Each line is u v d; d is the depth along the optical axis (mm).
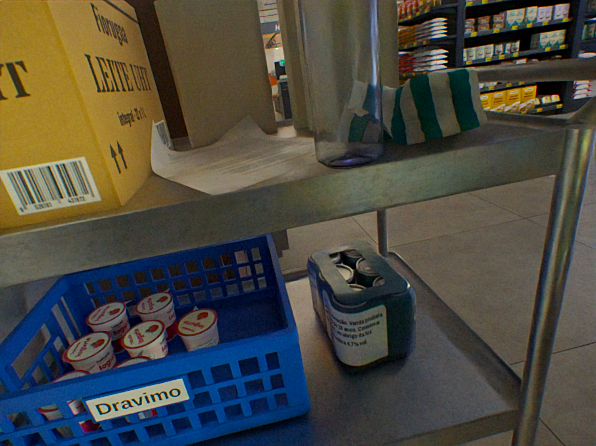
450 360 513
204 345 537
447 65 3951
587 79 355
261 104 577
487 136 352
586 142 280
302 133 552
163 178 396
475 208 2146
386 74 539
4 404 374
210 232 269
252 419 443
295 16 506
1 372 451
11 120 272
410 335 509
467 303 1355
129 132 375
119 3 439
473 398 452
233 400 428
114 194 306
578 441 838
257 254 1860
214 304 706
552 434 862
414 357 529
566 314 1224
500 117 400
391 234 1993
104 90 326
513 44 3920
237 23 527
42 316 548
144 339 528
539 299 352
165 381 399
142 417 464
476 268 1561
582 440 839
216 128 574
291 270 1788
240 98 566
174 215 260
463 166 284
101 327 588
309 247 1996
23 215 300
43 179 292
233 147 522
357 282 565
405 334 503
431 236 1900
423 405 454
